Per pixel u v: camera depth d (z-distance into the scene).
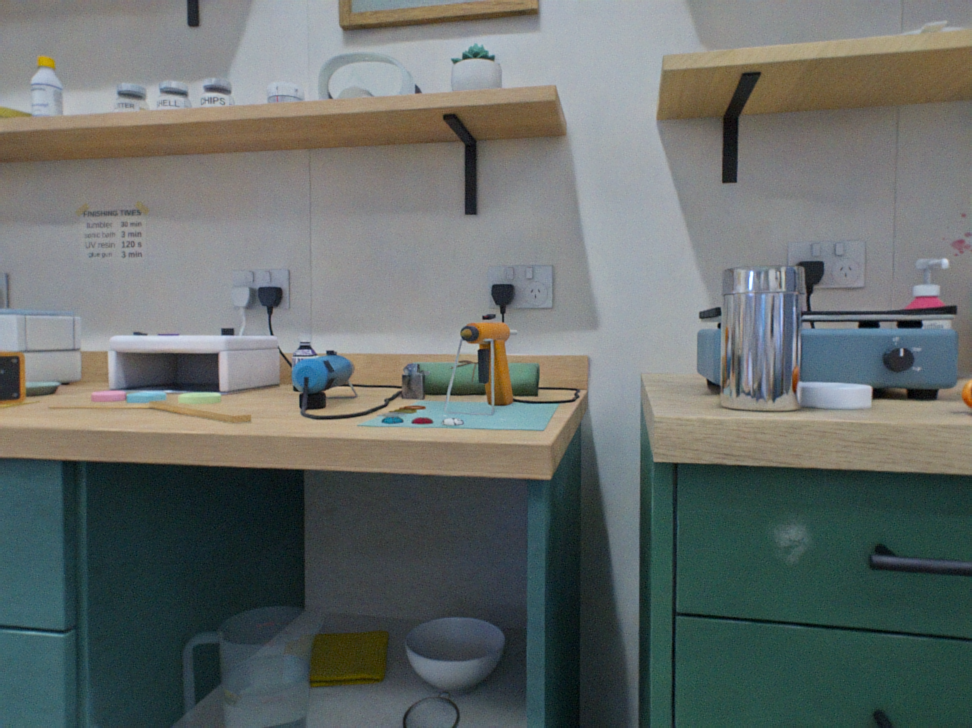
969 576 0.553
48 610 0.774
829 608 0.613
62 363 1.272
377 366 1.283
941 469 0.555
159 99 1.238
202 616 0.998
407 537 1.269
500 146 1.239
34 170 1.427
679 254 1.186
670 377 1.088
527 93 1.038
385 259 1.289
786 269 0.617
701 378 1.066
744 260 1.166
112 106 1.387
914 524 0.597
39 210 1.428
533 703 0.690
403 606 1.275
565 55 1.211
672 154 1.183
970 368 1.107
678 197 1.183
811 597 0.615
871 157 1.124
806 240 1.147
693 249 1.182
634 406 1.210
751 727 0.629
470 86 1.111
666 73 0.970
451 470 0.656
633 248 1.201
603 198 1.208
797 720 0.621
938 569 0.555
